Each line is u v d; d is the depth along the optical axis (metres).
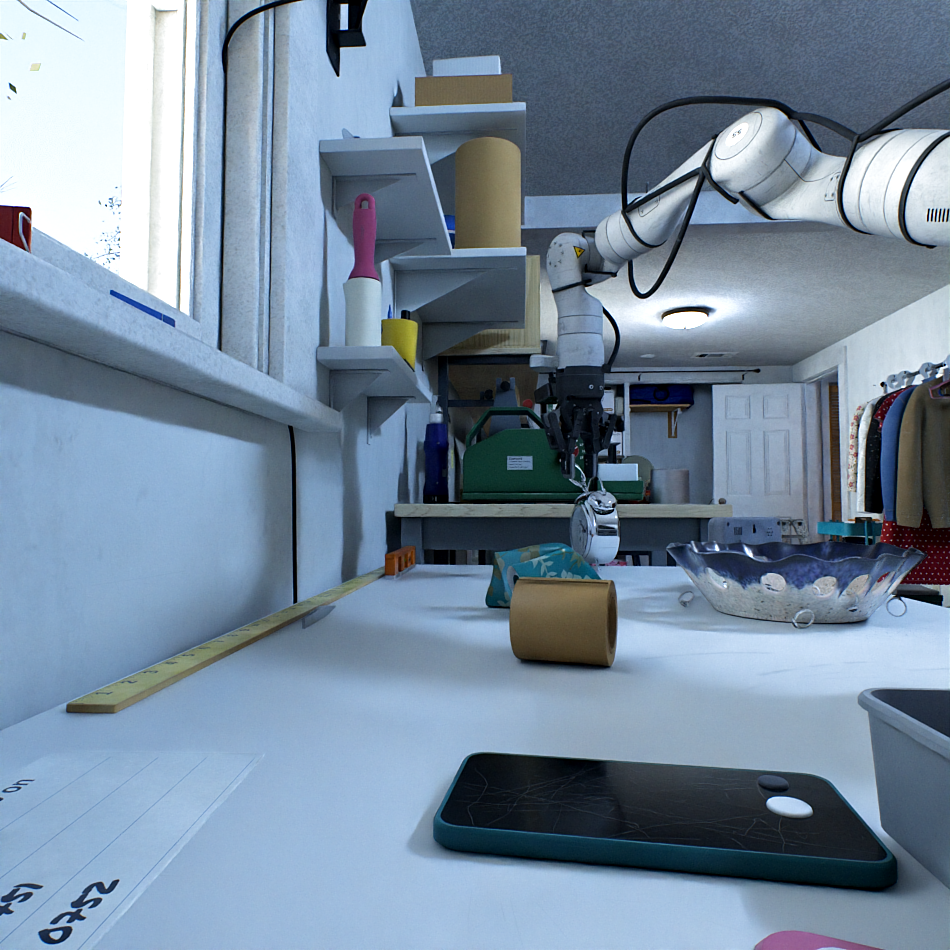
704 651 0.540
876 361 4.810
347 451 1.126
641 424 6.947
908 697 0.243
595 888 0.205
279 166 0.785
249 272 0.755
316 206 0.958
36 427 0.404
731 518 0.909
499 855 0.224
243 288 0.755
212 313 0.740
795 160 0.748
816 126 2.338
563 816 0.234
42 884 0.204
